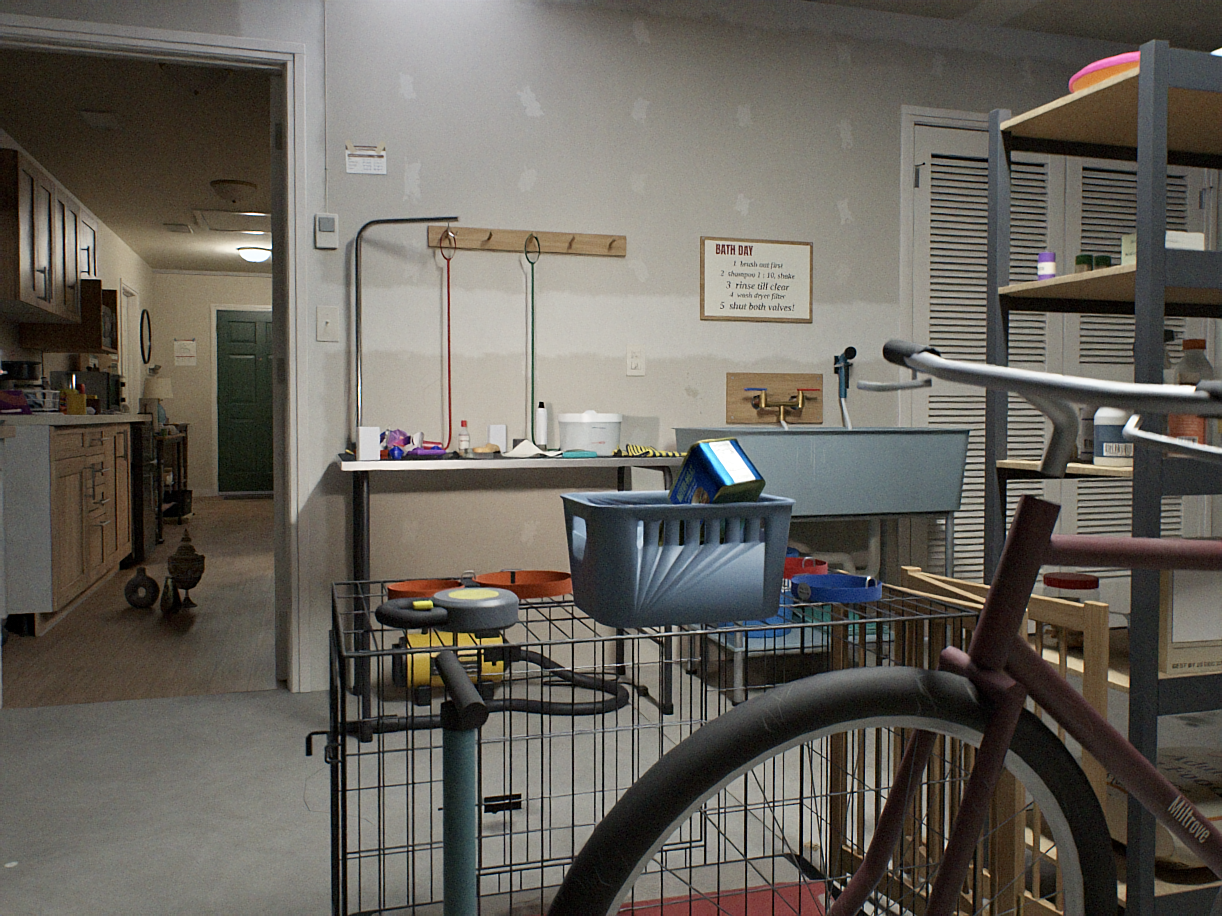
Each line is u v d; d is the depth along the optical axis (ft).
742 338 12.110
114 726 9.563
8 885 6.346
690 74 11.823
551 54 11.339
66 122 17.363
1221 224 14.042
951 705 3.171
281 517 11.043
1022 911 5.122
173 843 6.967
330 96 10.668
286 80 10.537
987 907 6.073
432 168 10.996
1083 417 6.351
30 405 15.392
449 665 3.822
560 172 11.408
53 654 12.409
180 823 7.306
